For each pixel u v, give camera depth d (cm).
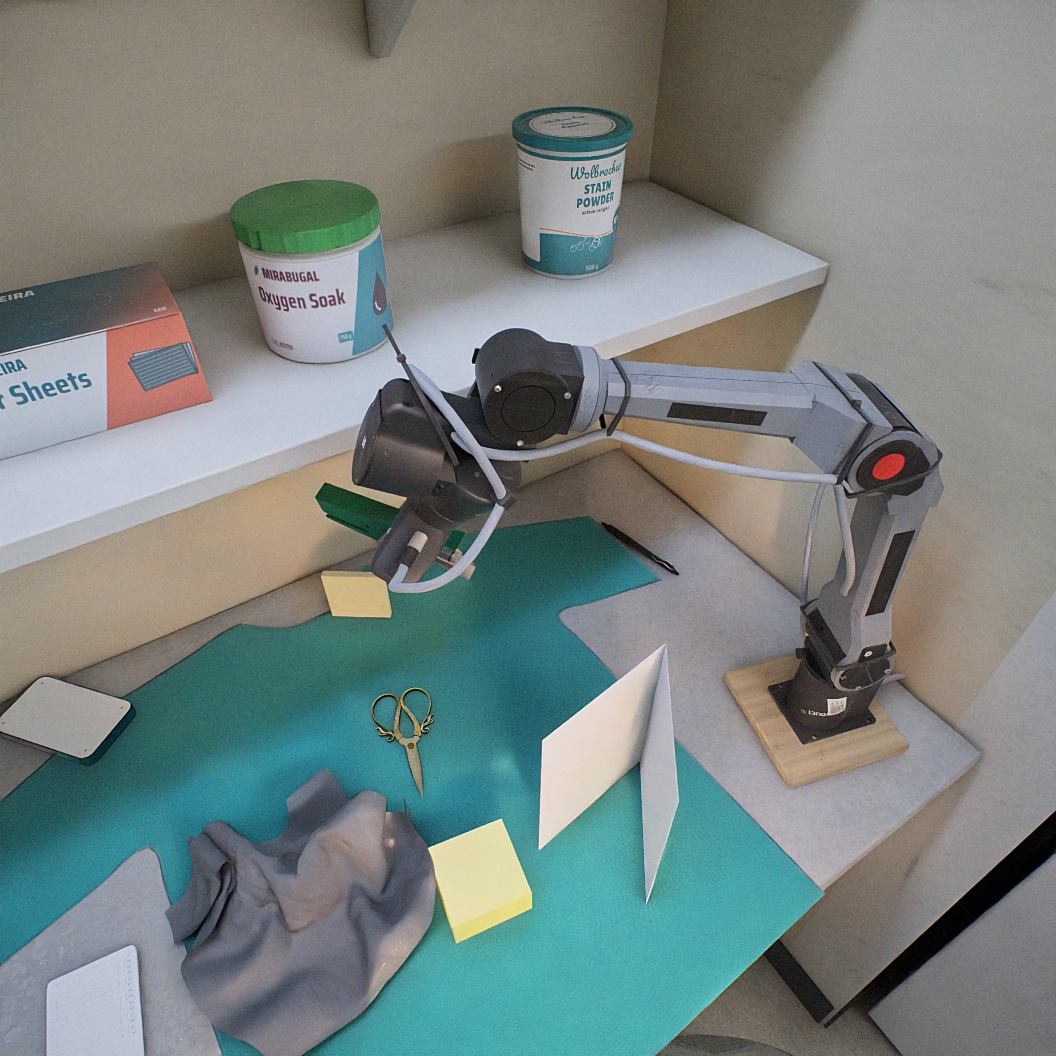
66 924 68.9
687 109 83.9
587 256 70.4
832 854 73.6
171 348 52.7
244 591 97.0
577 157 63.6
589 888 71.0
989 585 74.1
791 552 97.2
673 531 107.5
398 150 74.2
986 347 65.4
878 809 77.0
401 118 72.5
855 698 80.0
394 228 78.8
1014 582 71.7
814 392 51.0
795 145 74.0
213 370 59.9
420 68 70.8
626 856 73.2
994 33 56.0
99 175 61.9
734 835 74.8
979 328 65.3
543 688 87.6
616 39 80.0
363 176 73.8
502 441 48.1
